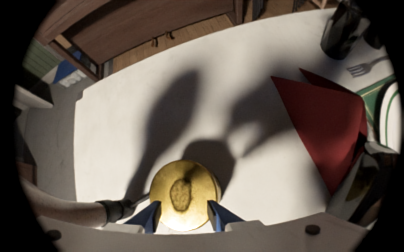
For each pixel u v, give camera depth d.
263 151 0.203
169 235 0.052
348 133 0.133
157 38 1.397
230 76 0.249
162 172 0.164
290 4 1.300
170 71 0.273
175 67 0.274
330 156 0.160
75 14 0.687
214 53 0.270
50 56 1.300
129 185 0.217
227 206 0.188
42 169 1.162
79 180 0.234
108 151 0.242
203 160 0.212
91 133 0.261
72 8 0.645
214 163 0.209
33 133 1.363
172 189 0.157
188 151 0.220
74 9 0.656
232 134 0.217
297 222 0.057
